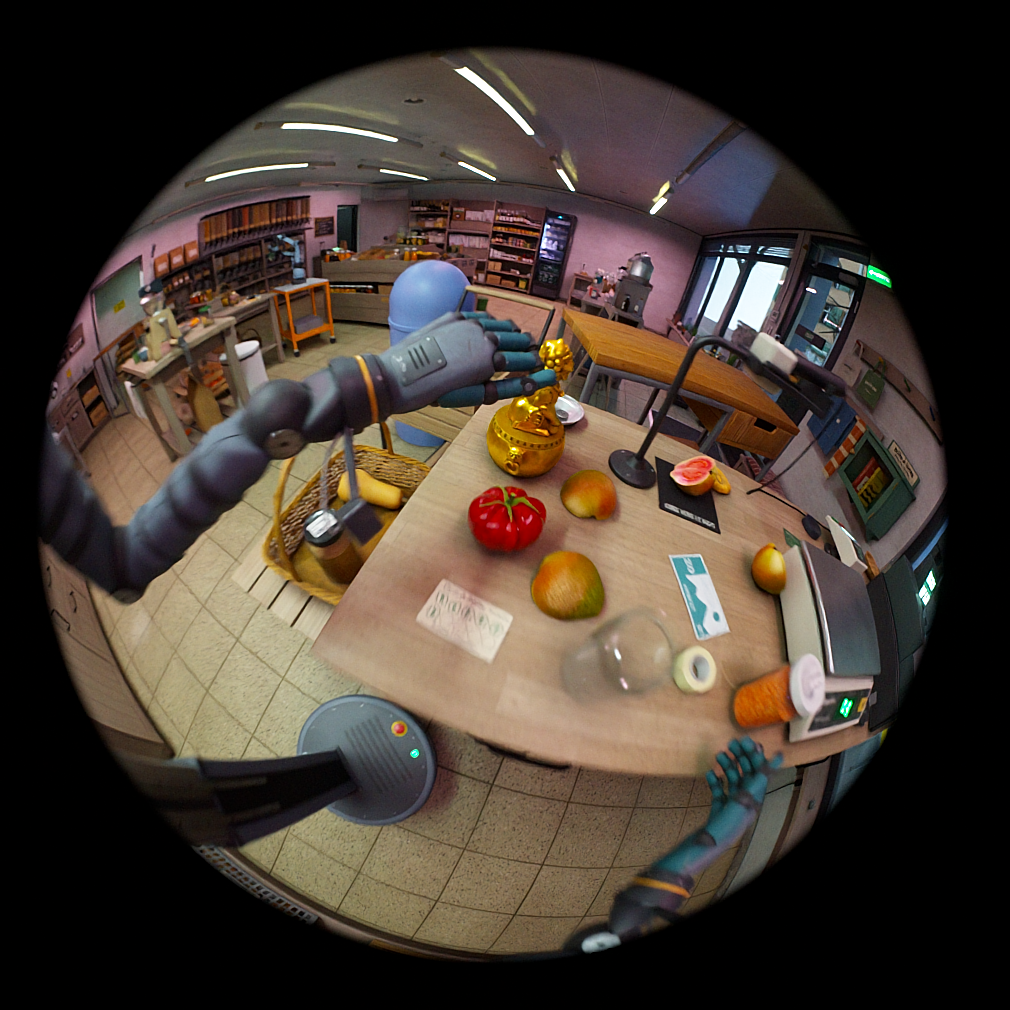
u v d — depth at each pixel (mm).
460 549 364
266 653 947
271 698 838
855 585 279
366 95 544
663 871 84
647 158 1340
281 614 550
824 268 811
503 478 452
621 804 738
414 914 336
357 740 679
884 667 185
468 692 260
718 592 366
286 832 481
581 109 789
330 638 270
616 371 761
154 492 1278
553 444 416
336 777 515
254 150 765
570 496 418
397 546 354
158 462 1444
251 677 864
